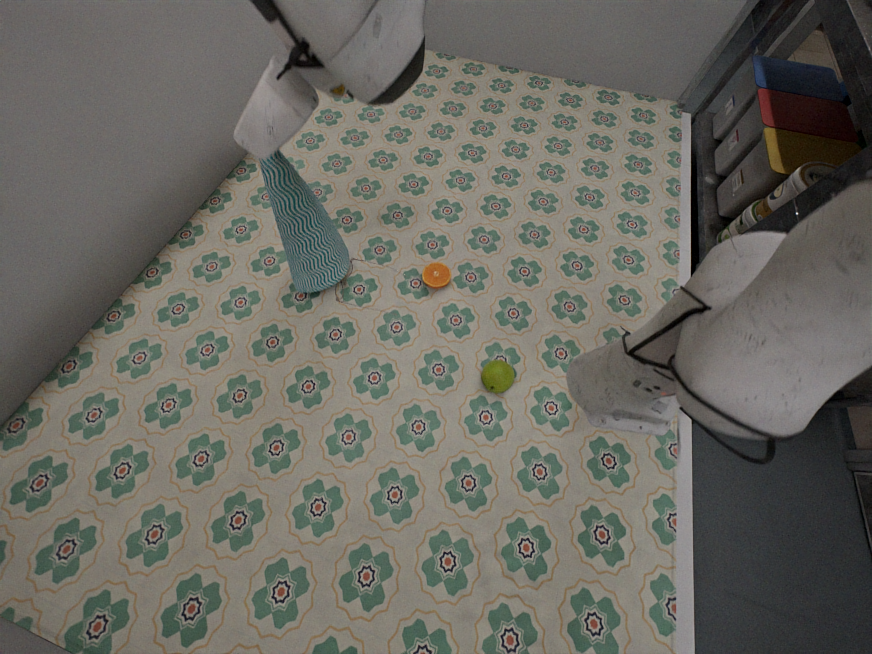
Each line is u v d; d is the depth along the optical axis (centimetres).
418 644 47.5
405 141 95.6
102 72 57.9
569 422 61.5
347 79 27.5
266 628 48.0
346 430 60.1
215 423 60.3
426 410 62.0
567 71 108.8
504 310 71.7
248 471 56.9
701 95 231.5
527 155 93.9
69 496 54.9
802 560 113.4
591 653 47.5
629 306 72.7
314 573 50.9
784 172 126.1
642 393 47.6
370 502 55.2
